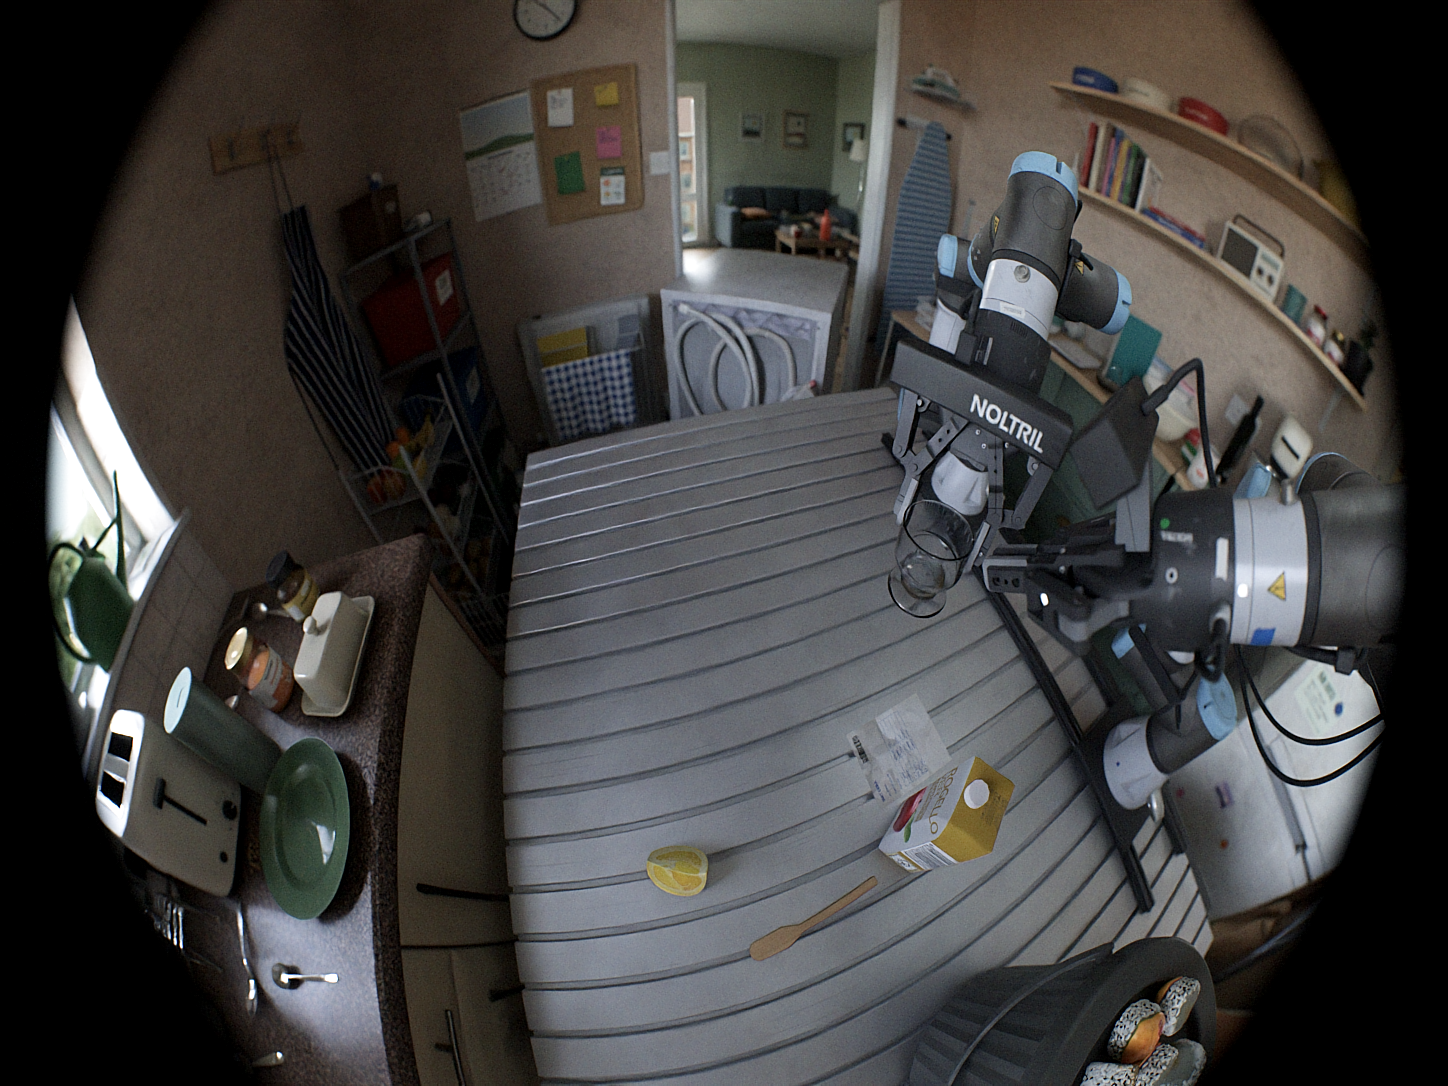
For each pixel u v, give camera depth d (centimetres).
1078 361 99.2
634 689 54.1
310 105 45.5
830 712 50.8
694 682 53.8
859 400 100.8
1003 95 113.0
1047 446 18.2
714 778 45.3
